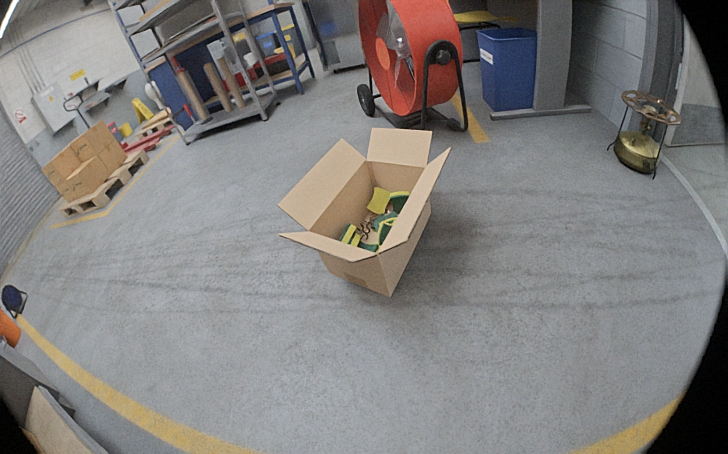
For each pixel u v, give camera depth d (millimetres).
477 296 661
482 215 855
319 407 558
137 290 1042
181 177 1841
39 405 397
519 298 615
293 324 753
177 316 877
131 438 526
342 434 498
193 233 1247
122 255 1302
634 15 577
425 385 538
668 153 721
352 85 2260
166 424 566
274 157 1598
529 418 402
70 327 958
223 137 2206
